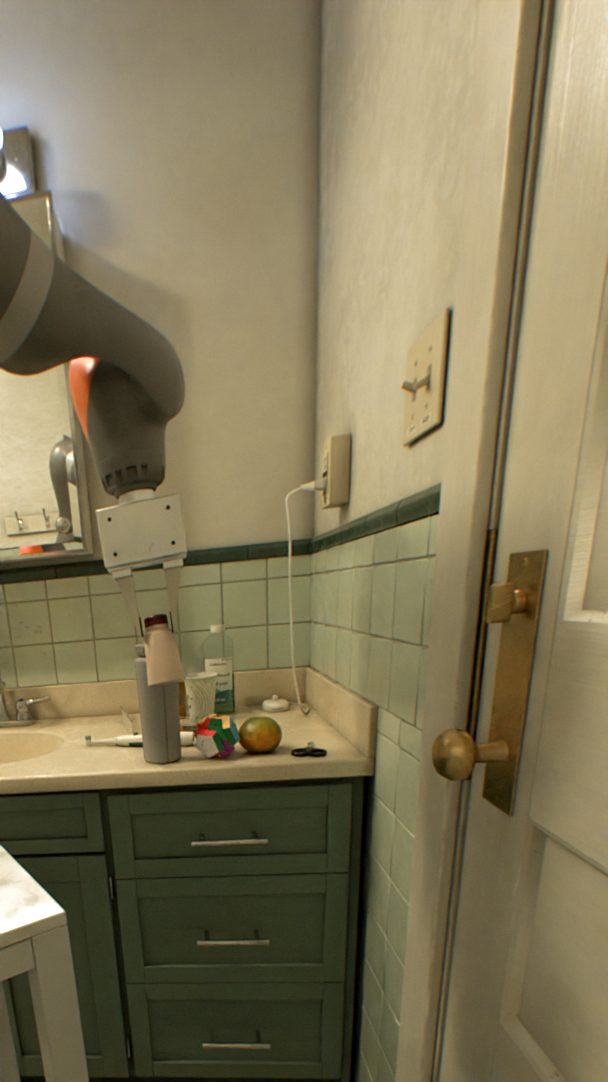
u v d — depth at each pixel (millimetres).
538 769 527
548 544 495
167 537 847
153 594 1442
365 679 996
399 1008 909
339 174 1027
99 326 690
